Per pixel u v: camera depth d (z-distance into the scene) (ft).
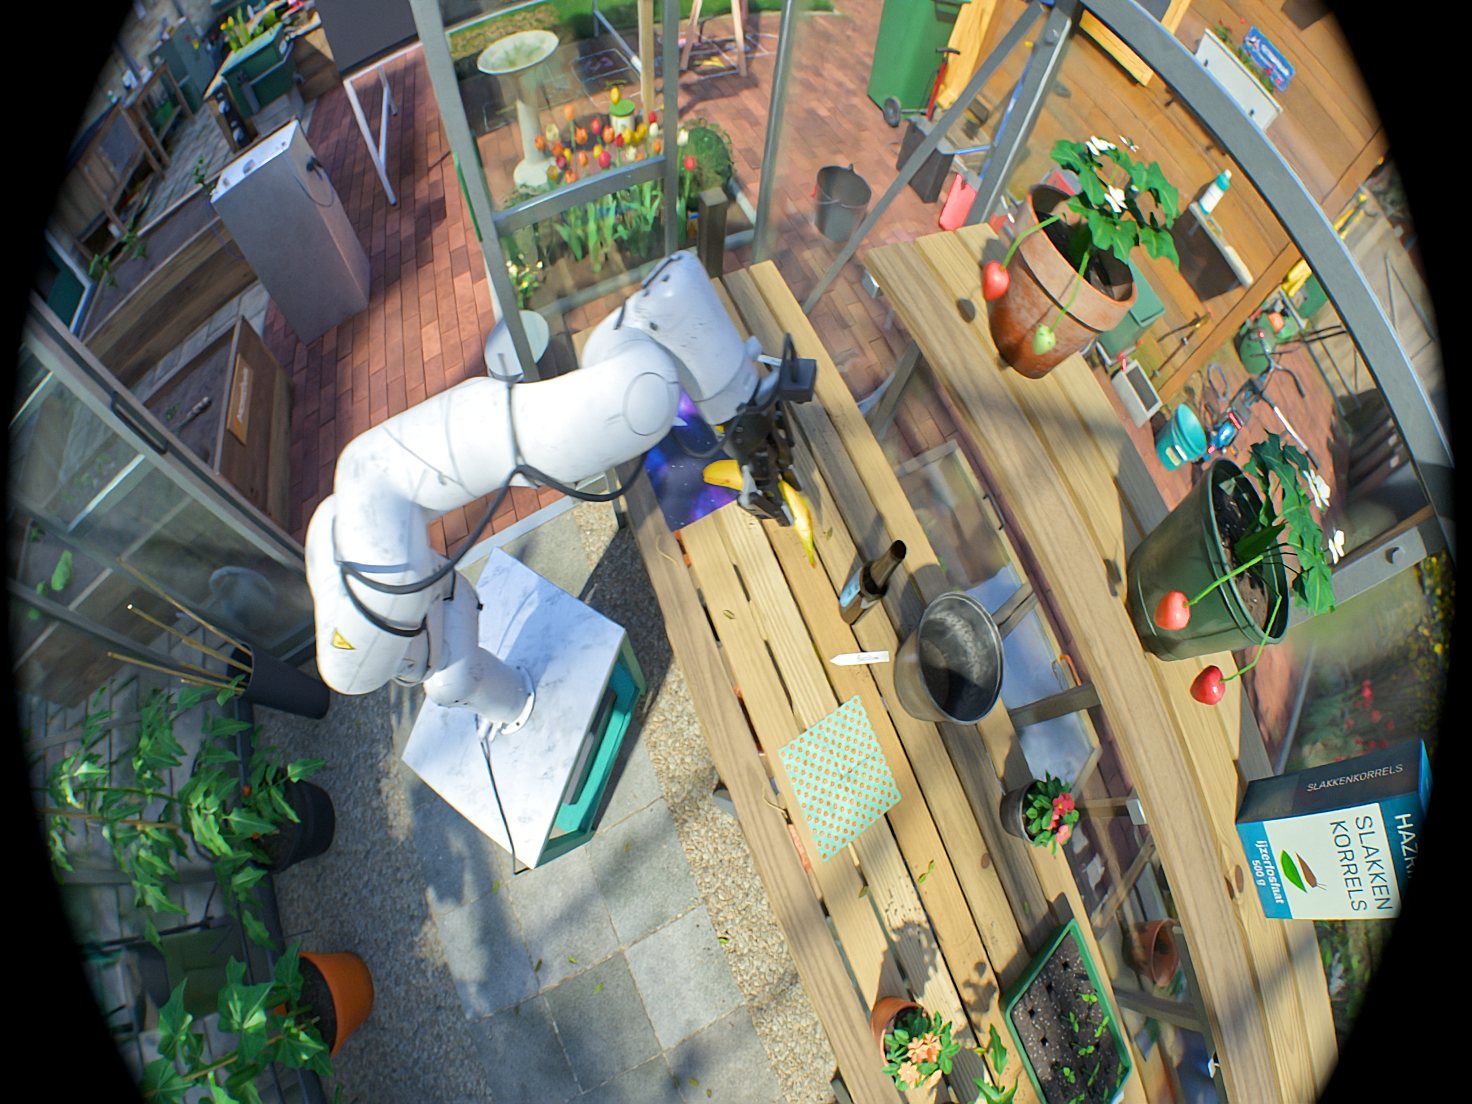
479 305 6.672
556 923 4.131
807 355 3.394
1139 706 1.100
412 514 1.111
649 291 1.317
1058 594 1.236
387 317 6.487
